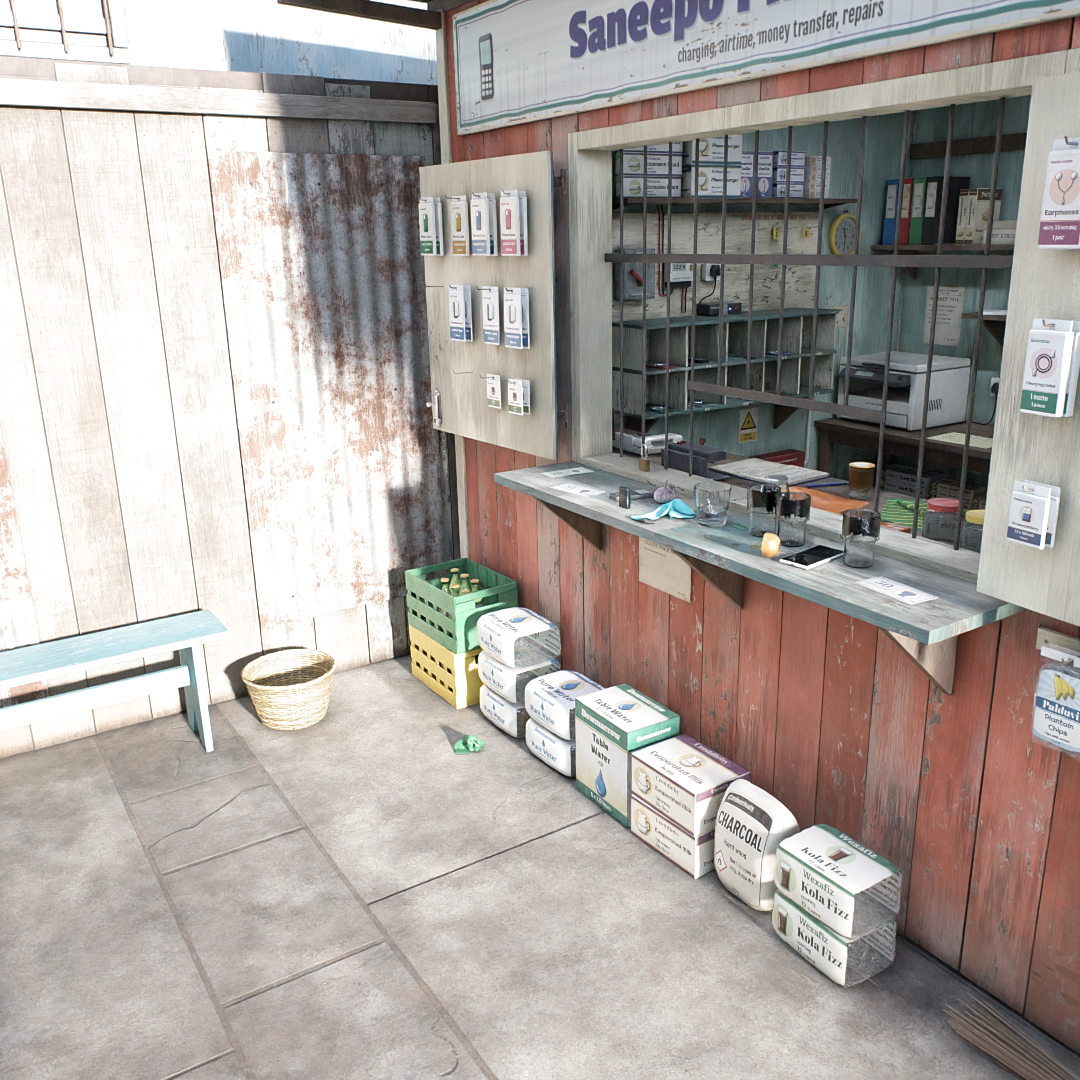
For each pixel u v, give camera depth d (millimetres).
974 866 2206
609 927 2494
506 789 3128
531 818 2970
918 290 5007
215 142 3281
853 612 1976
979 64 1874
